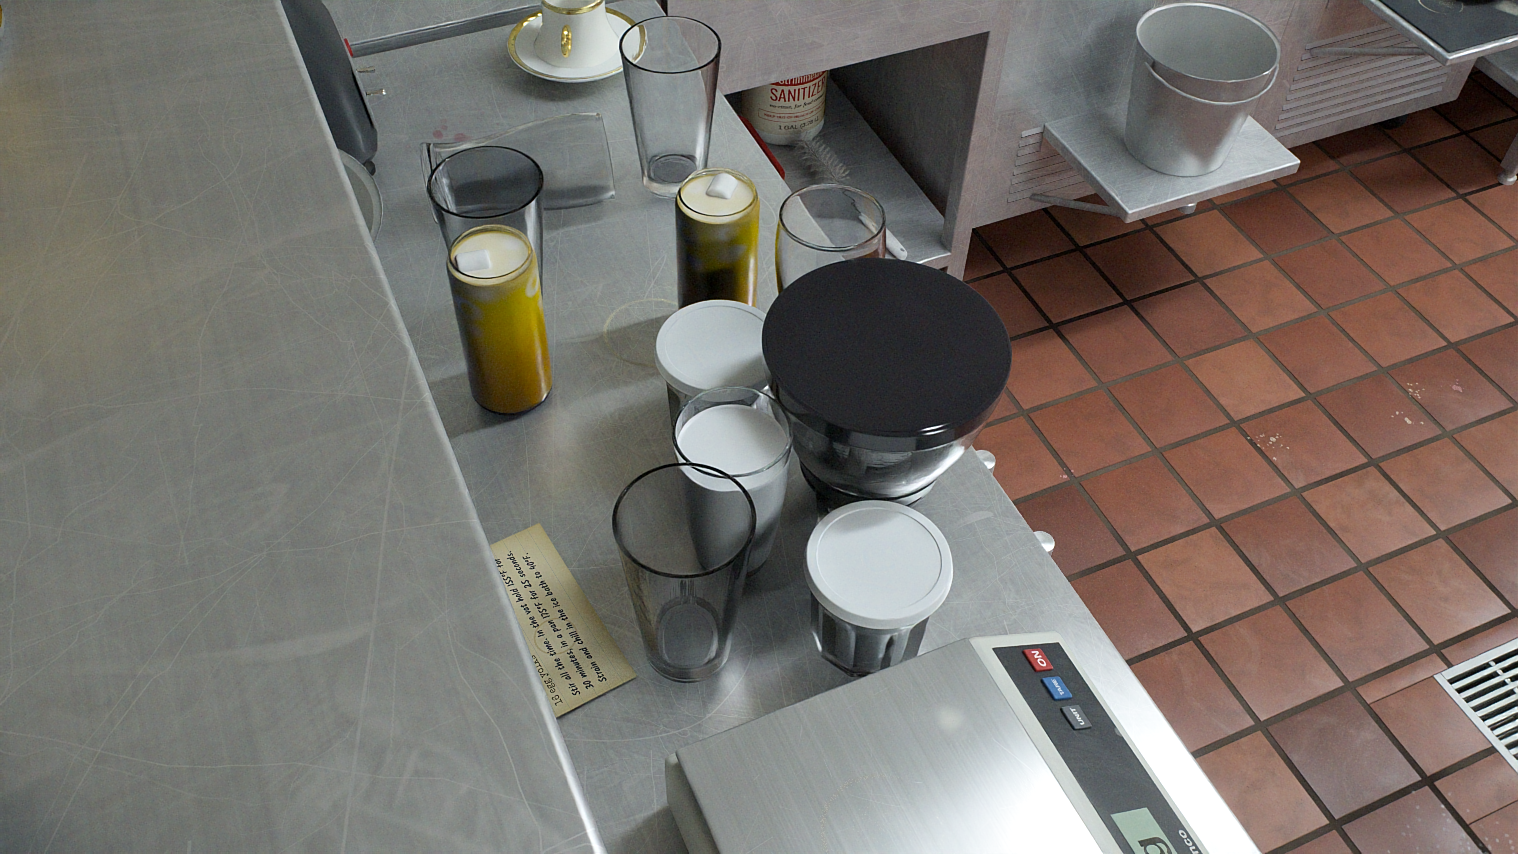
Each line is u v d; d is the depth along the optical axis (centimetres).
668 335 100.7
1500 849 180.3
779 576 97.8
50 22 45.5
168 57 44.3
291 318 36.5
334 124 120.2
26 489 32.4
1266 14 228.7
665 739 88.9
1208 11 214.2
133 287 37.1
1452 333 245.6
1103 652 94.2
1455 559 211.9
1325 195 271.0
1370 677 197.6
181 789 27.5
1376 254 259.5
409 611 30.4
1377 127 286.9
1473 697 206.0
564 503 101.7
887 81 242.4
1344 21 241.9
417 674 29.4
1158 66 203.2
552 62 135.5
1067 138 222.0
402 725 28.5
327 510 32.2
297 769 27.8
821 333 91.8
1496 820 183.0
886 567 87.3
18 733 28.2
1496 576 209.9
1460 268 257.7
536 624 94.5
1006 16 193.6
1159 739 89.9
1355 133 285.0
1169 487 220.0
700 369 98.5
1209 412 231.2
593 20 133.5
